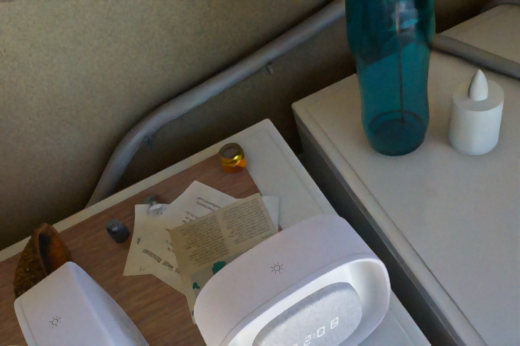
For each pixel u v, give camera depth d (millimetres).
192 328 446
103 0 512
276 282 306
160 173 583
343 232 331
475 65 569
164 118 601
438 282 425
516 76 534
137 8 531
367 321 395
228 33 592
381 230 474
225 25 583
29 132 578
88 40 533
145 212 533
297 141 757
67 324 322
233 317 304
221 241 495
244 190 531
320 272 304
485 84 448
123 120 616
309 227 328
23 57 519
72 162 628
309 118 582
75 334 317
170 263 494
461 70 570
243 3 573
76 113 585
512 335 384
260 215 504
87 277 395
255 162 556
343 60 686
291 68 661
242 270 318
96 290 391
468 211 458
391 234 464
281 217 502
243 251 482
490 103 453
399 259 461
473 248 434
